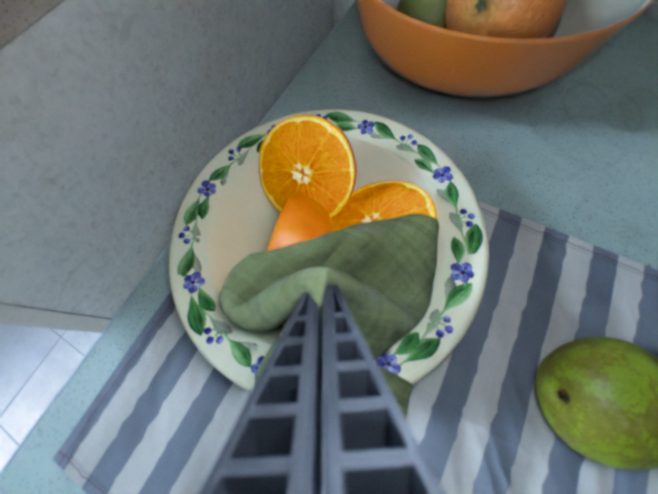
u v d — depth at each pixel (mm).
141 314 206
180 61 257
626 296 184
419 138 194
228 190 196
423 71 210
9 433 852
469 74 196
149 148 265
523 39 165
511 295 190
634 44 276
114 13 196
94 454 172
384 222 149
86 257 253
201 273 171
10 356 947
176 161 300
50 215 213
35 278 221
